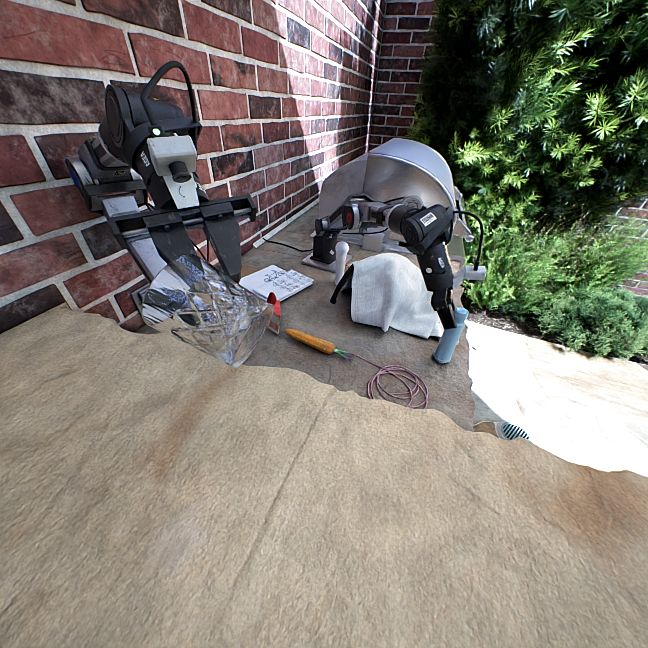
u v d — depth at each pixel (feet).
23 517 0.909
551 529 0.953
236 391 1.329
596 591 0.838
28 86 1.456
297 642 0.727
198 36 2.314
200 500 0.966
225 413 1.234
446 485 1.044
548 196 6.855
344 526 0.926
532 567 0.871
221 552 0.859
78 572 0.813
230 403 1.276
